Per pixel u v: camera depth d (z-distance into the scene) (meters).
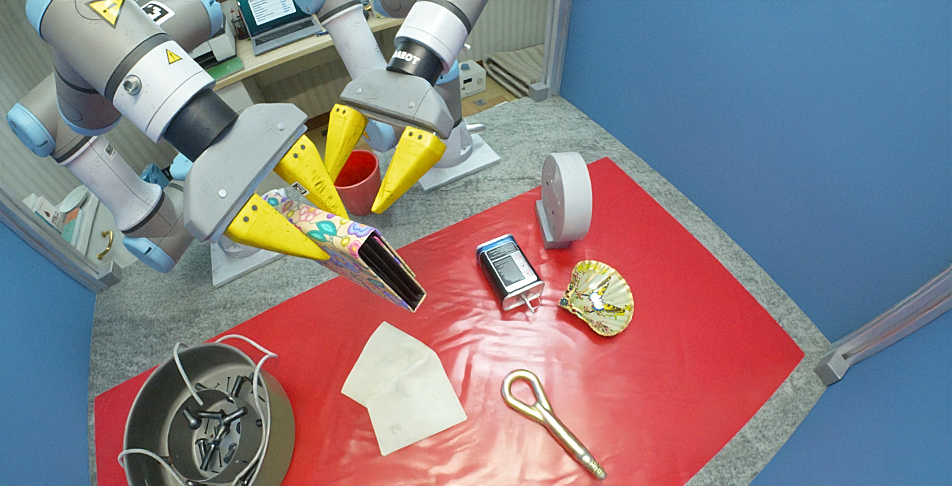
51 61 1.062
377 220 0.691
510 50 2.463
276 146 0.255
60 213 0.737
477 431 0.464
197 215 0.208
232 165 0.228
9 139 0.812
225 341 0.553
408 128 0.301
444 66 0.329
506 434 0.459
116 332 0.566
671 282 0.578
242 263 0.631
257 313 0.583
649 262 0.603
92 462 0.421
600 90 0.778
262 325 0.569
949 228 0.260
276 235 0.256
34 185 0.924
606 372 0.499
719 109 0.536
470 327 0.553
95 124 0.227
